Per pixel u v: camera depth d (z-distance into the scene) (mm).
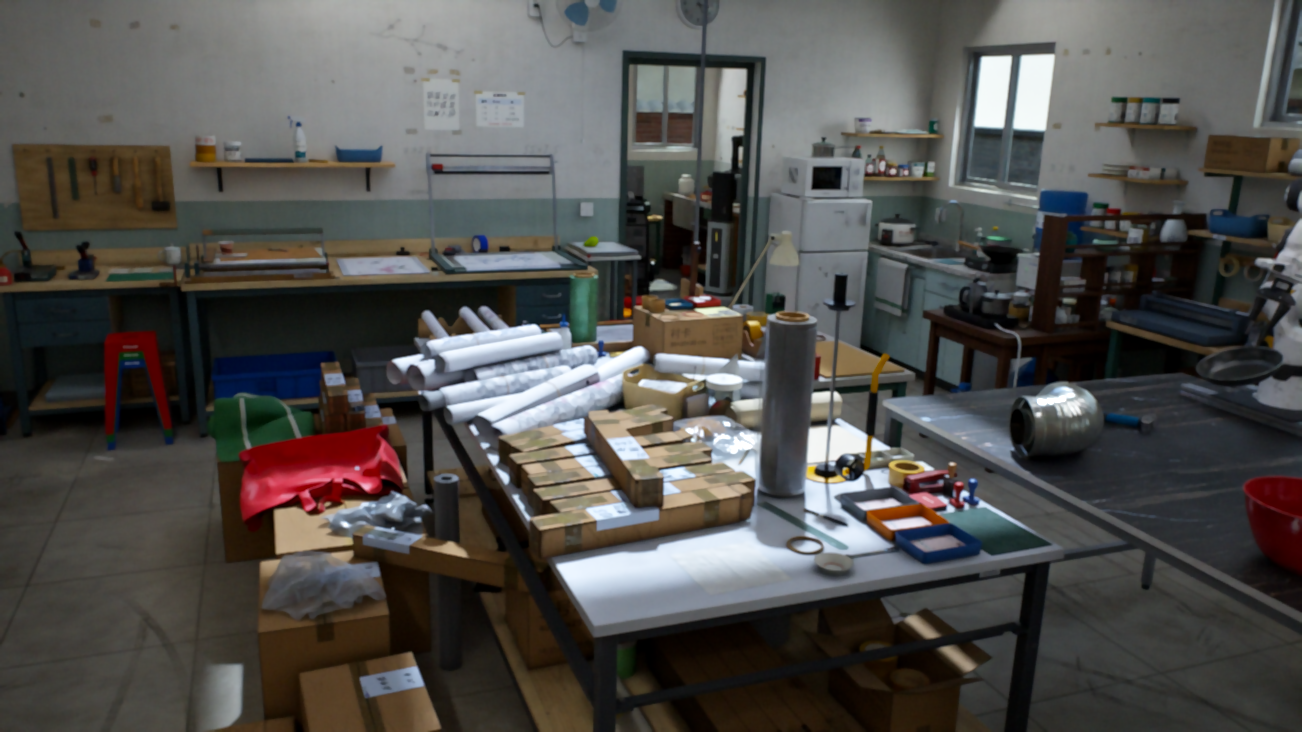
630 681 2940
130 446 5153
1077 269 5910
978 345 5171
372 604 2829
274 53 5725
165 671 3201
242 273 5196
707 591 2221
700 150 4544
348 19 5818
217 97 5677
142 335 5171
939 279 6491
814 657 3097
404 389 5687
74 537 4114
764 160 6984
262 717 2985
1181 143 5375
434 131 6145
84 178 5530
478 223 6382
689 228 10170
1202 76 5229
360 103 5955
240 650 3333
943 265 6431
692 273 4287
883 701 2653
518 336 3924
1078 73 6015
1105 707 3165
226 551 3919
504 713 3039
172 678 3165
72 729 2902
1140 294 5239
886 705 2641
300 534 3232
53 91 5390
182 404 5471
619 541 2437
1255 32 4937
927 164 7273
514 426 3065
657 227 10421
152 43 5498
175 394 5493
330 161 5934
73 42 5367
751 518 2616
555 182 6494
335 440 3895
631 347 4287
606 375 3723
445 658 3240
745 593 2219
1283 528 2095
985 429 3043
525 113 6315
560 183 6507
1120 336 4985
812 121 7041
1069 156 6125
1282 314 2716
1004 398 3372
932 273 6556
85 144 5504
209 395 5497
